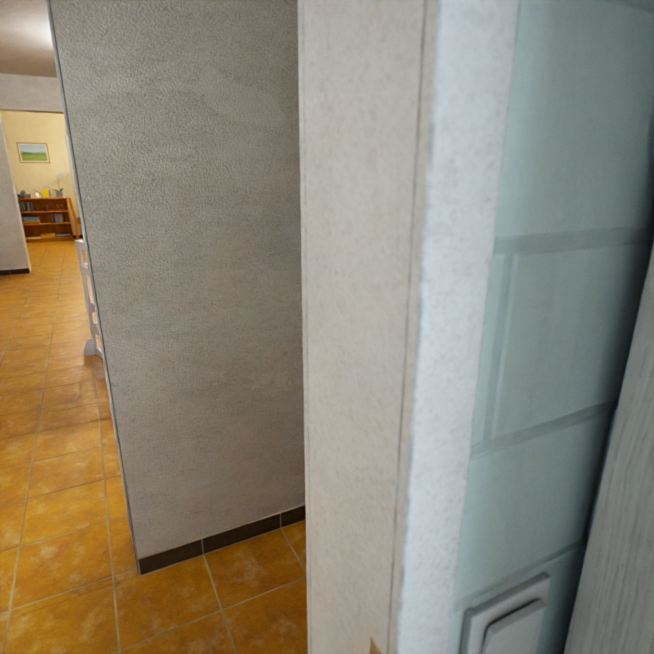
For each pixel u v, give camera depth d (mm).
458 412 261
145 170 1349
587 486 365
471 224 227
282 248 1604
